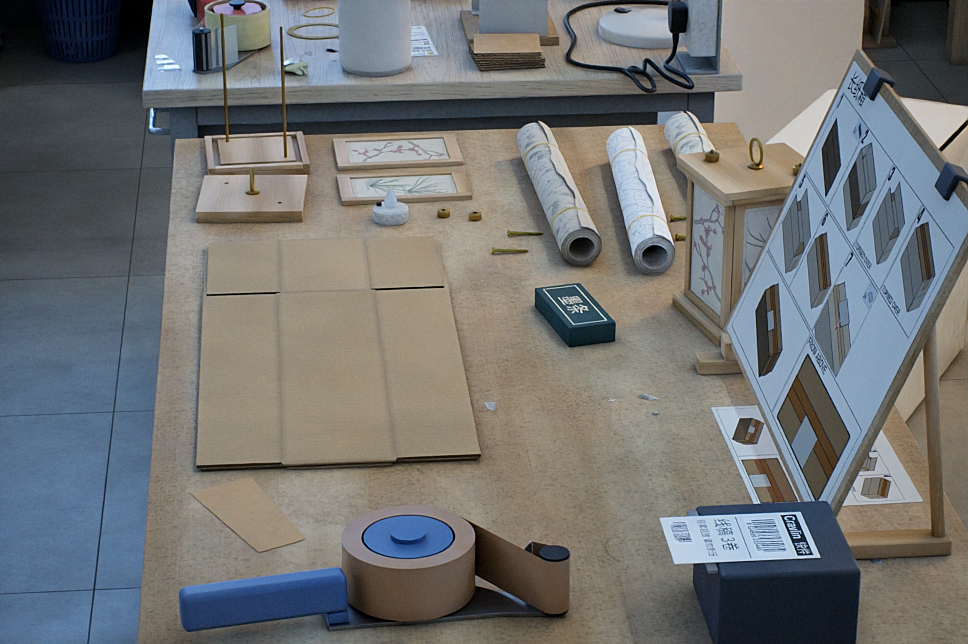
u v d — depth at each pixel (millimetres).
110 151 5312
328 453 2244
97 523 3756
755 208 2443
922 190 2071
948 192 2009
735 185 2433
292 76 3150
